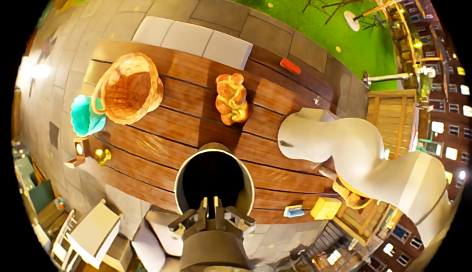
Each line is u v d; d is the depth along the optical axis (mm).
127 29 970
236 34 1254
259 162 648
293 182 708
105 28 865
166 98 527
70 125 898
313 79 998
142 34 669
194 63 532
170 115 540
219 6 1164
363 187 250
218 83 527
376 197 204
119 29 937
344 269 1727
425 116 3016
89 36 797
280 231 1718
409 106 940
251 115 611
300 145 519
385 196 170
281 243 1781
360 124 282
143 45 466
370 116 1677
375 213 1089
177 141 573
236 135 609
